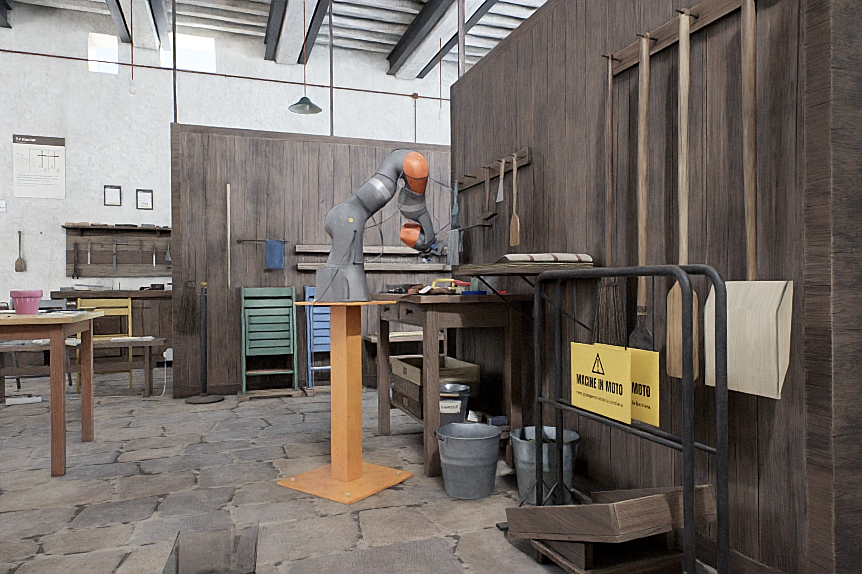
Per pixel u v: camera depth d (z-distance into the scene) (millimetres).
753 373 1564
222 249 4809
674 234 1973
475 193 3501
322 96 7775
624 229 2215
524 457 2361
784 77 1589
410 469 2827
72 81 6810
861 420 1506
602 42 2335
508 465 2877
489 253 3325
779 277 1607
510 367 2844
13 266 6618
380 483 2594
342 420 2626
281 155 4967
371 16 6828
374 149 5239
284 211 4991
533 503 2363
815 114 1506
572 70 2533
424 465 2745
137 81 7035
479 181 3393
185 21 6970
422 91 8244
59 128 6766
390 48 7825
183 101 7205
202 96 7278
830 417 1476
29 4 6671
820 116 1494
